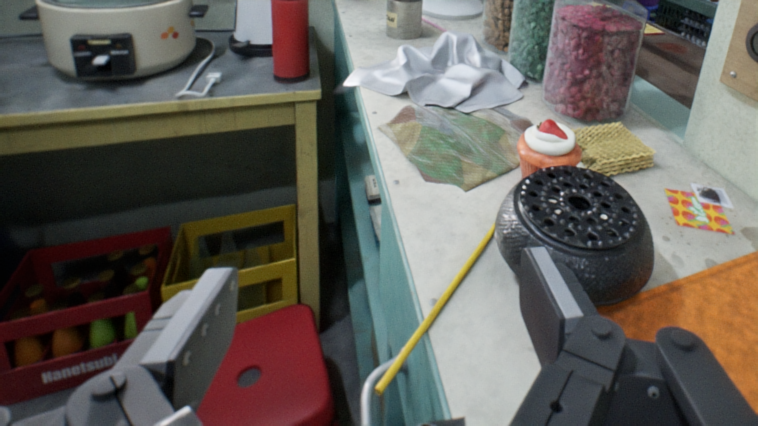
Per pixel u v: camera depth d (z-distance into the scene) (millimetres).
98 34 892
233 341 974
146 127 923
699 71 958
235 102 955
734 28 563
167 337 100
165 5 961
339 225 1643
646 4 4225
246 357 948
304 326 1023
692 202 533
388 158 548
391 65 796
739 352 357
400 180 512
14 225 1248
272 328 1011
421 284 387
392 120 621
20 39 1067
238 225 1342
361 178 1206
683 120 734
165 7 962
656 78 893
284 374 925
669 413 102
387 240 498
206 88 928
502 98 723
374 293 887
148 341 104
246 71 1064
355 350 1230
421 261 409
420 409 370
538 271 135
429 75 744
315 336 1005
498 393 312
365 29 965
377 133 596
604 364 99
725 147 594
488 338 348
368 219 1070
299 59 1027
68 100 866
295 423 849
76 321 1027
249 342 977
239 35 1143
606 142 600
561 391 85
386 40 918
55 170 1247
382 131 600
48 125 854
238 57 1130
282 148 1491
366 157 1295
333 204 1634
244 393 885
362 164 1263
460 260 415
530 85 793
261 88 996
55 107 840
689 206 526
